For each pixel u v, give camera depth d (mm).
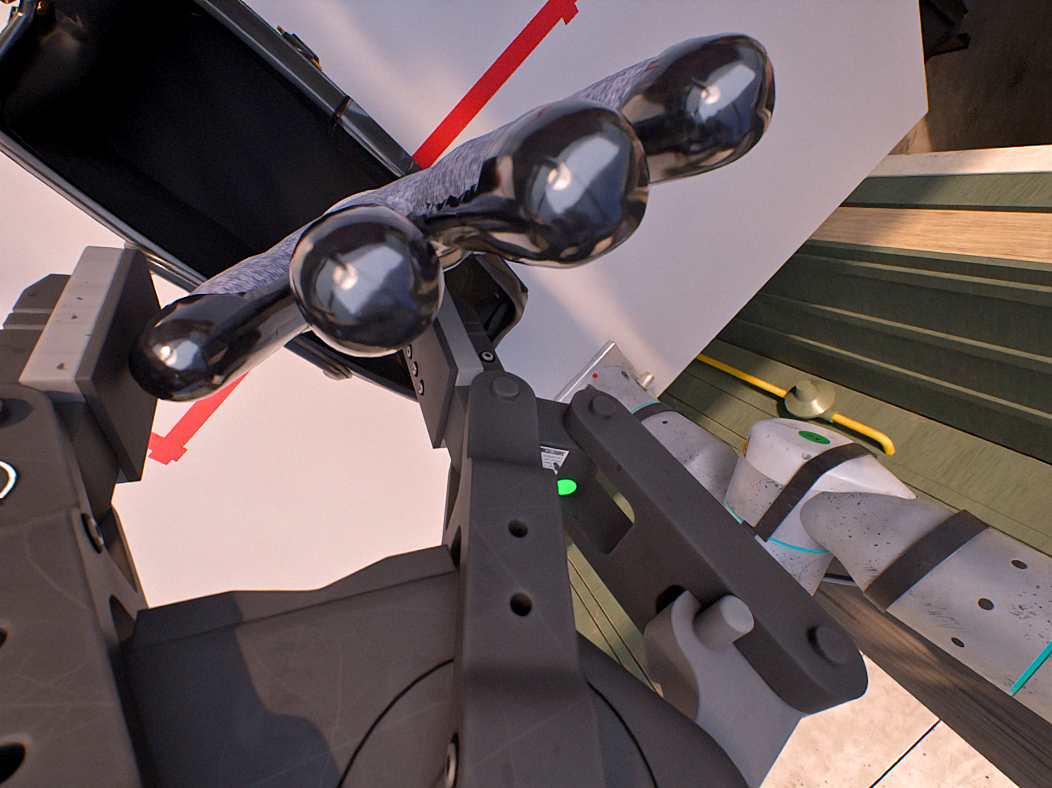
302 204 512
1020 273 811
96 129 413
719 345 2026
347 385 625
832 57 714
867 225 1066
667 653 64
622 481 74
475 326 98
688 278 783
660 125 64
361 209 51
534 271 664
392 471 710
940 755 957
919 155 1075
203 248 400
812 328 1432
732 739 55
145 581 627
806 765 1079
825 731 1091
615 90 71
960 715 467
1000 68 2109
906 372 1241
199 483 601
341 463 670
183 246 367
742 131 61
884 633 540
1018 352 932
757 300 1550
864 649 564
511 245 55
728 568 64
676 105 61
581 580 1795
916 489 1258
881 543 372
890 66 766
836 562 611
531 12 528
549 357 738
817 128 759
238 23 255
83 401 58
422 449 715
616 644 1557
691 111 60
